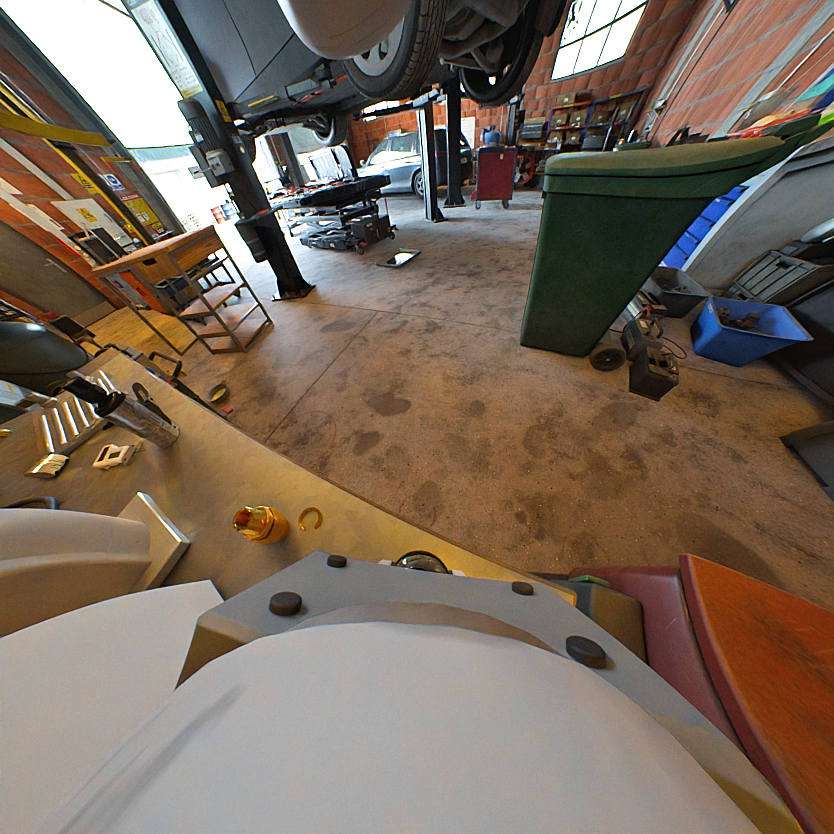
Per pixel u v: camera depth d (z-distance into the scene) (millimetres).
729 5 3104
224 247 1685
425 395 1413
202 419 329
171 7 1184
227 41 1553
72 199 3221
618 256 900
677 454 954
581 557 792
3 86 1536
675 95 3527
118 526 184
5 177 2889
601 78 4645
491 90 1822
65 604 144
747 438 934
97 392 221
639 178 672
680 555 144
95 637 96
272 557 199
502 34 1491
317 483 242
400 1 93
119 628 103
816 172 1132
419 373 1538
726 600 121
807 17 2101
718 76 2751
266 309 2553
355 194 2732
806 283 1128
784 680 105
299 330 2120
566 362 1424
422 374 1528
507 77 1701
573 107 5121
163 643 111
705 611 120
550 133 5703
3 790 71
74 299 3570
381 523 209
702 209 667
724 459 896
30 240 3101
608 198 765
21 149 2933
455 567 179
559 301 1193
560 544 834
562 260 1028
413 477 1102
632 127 4949
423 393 1425
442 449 1174
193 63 1258
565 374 1364
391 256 3019
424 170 3502
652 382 1102
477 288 2161
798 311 1121
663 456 963
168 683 100
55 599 140
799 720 100
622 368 1329
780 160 577
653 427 1061
